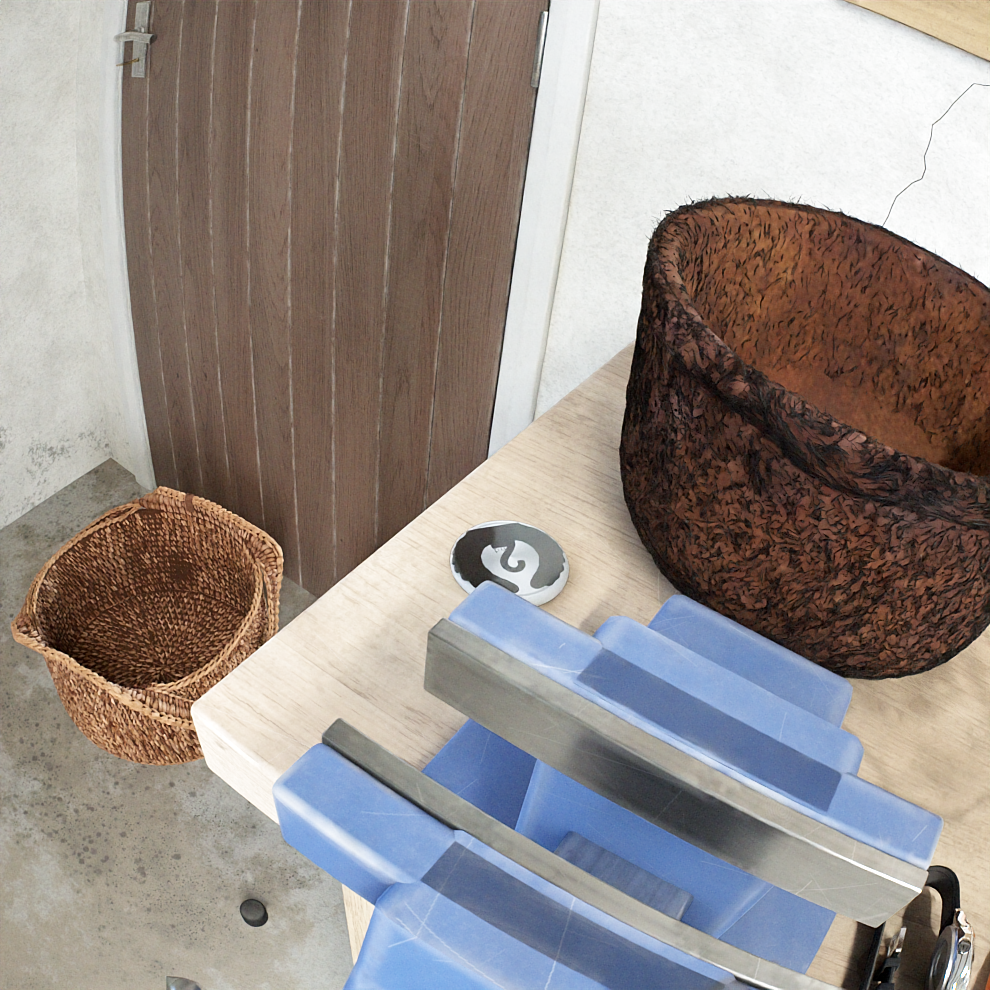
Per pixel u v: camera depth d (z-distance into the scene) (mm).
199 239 1228
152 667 1369
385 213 994
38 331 1459
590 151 795
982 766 318
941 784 311
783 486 290
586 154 800
